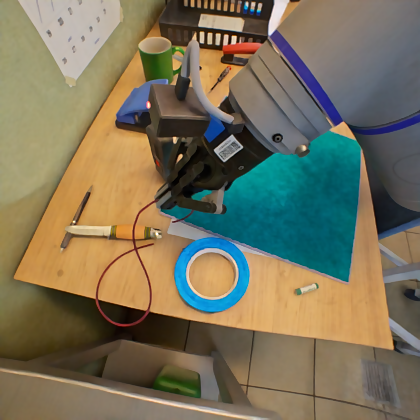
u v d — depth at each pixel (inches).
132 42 23.72
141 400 11.79
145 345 31.07
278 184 17.63
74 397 11.69
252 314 13.72
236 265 14.25
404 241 48.39
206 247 14.61
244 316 13.65
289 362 37.53
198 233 15.76
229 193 17.07
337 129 20.91
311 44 5.48
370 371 37.39
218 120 7.76
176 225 15.92
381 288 14.67
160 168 16.33
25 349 16.10
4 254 13.09
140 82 22.37
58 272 14.11
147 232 14.98
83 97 17.81
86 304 24.68
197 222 15.98
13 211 13.24
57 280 13.89
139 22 24.27
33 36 12.47
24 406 11.48
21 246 14.30
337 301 14.21
